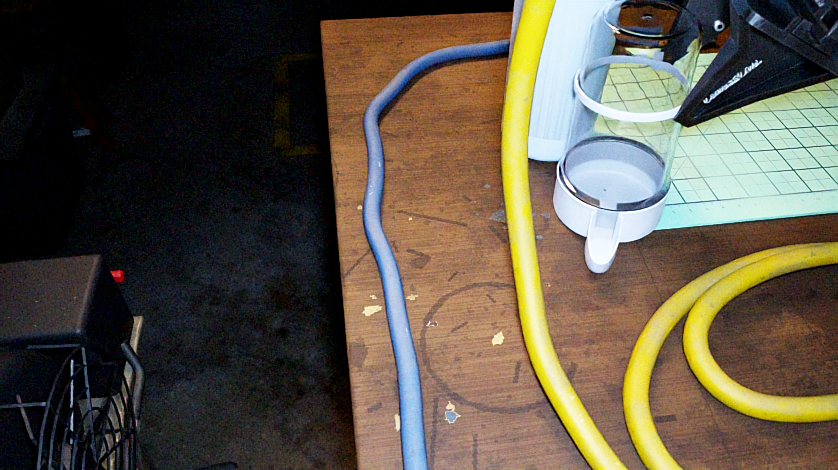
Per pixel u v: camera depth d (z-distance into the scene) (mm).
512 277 405
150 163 1871
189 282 1558
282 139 1966
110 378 492
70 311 457
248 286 1554
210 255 1622
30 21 1805
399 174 472
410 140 502
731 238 434
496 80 566
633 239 422
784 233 439
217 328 1464
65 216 1642
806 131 520
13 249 1567
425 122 519
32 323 448
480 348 366
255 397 1343
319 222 1716
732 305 393
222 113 2055
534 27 280
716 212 448
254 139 1963
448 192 460
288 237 1673
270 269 1594
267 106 2089
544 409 340
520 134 312
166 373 1377
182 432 1282
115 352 505
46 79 1568
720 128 520
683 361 363
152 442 1265
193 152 1912
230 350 1423
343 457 1255
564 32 404
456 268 409
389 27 630
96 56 2020
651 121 355
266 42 2380
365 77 564
